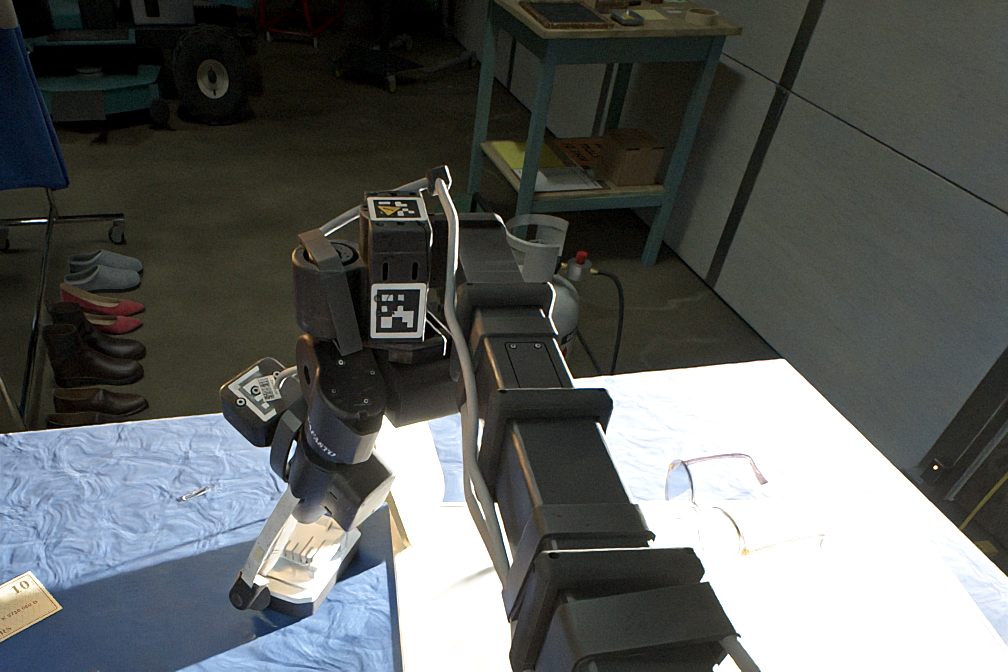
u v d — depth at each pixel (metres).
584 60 2.275
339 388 0.426
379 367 0.441
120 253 2.784
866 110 1.992
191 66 3.471
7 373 2.259
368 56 4.067
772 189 2.359
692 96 2.431
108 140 3.518
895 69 1.894
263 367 0.524
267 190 3.197
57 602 0.692
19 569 0.717
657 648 0.211
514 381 0.308
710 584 0.221
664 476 0.836
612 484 0.264
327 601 0.702
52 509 0.773
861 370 2.130
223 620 0.684
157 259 2.762
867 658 0.675
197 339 2.414
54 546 0.738
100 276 2.549
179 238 2.878
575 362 2.391
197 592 0.705
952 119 1.772
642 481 0.829
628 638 0.212
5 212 2.982
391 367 0.426
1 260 2.721
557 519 0.249
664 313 2.612
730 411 0.921
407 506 0.718
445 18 4.863
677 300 2.676
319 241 0.400
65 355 2.143
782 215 2.334
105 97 3.449
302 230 2.955
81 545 0.740
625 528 0.247
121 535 0.751
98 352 2.204
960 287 1.813
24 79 1.602
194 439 0.854
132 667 0.647
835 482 0.838
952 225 1.810
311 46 4.643
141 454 0.834
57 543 0.741
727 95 2.492
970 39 1.705
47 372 2.269
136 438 0.852
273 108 3.877
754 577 0.737
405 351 0.420
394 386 0.430
